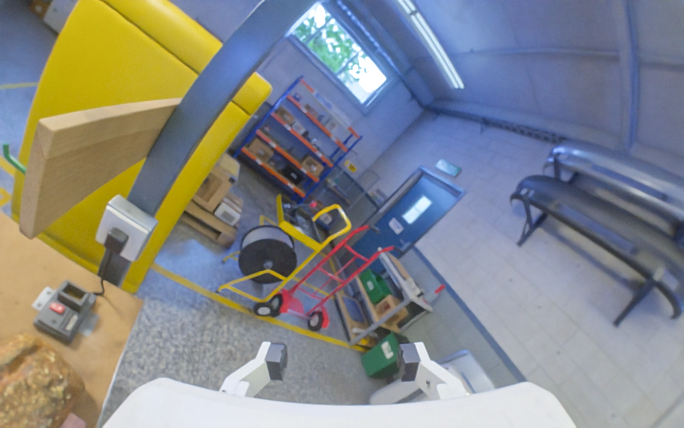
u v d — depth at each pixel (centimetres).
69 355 23.4
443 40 272.1
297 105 350.0
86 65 53.9
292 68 359.6
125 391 65.9
